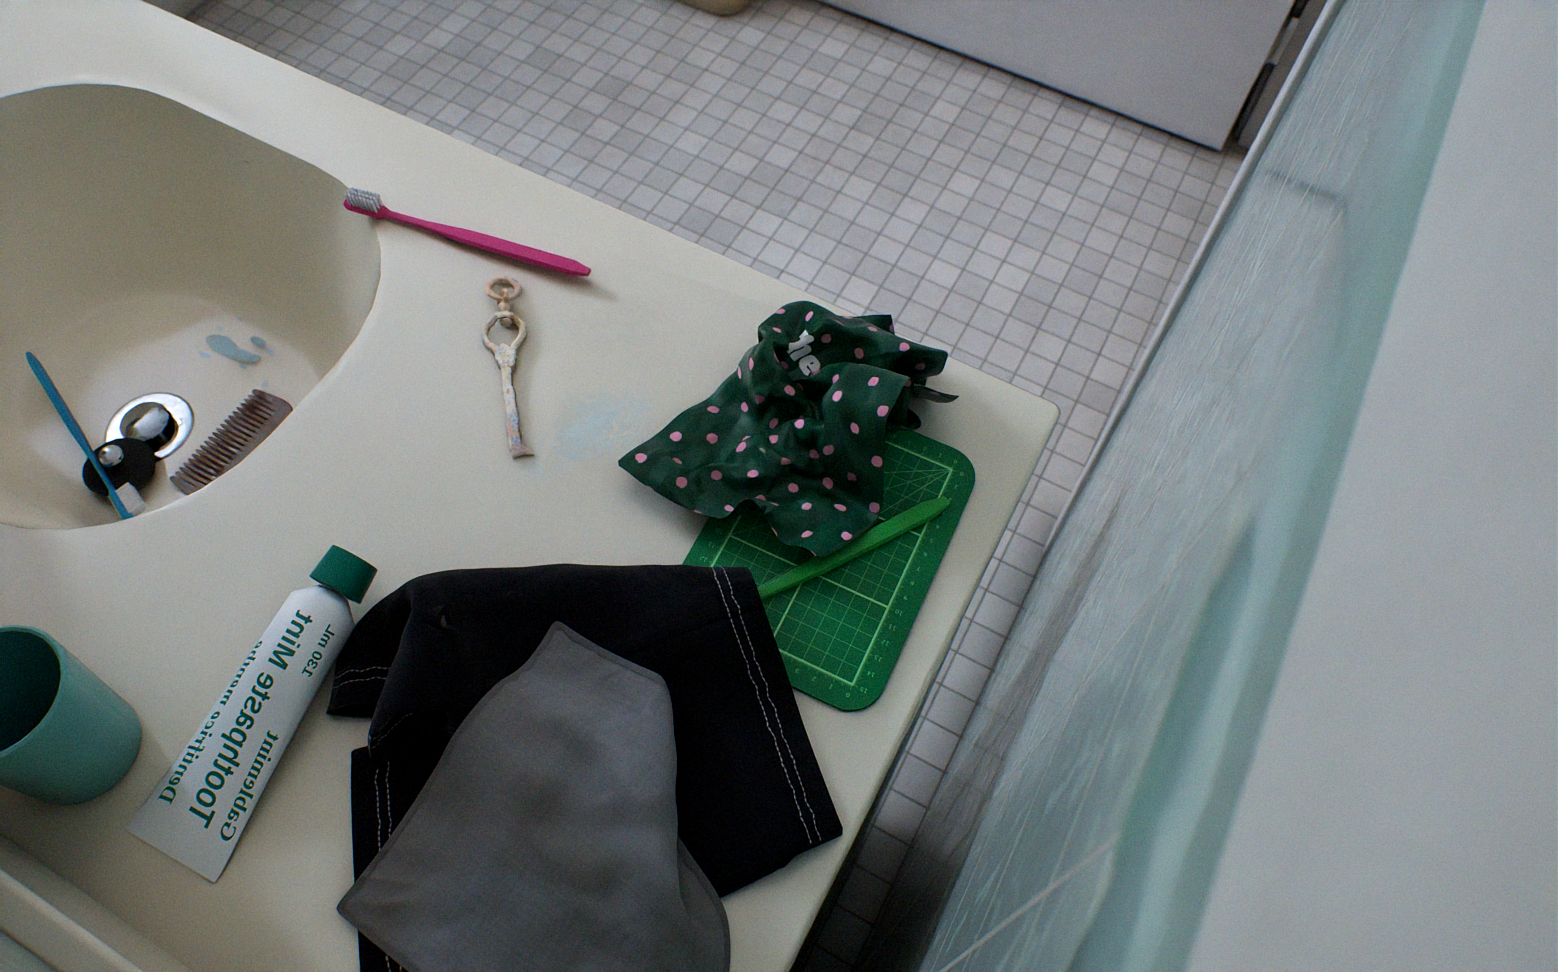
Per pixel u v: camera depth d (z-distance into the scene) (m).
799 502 0.632
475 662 0.571
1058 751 0.409
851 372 0.631
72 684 0.501
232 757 0.546
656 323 0.717
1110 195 1.929
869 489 0.634
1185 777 0.191
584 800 0.539
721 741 0.569
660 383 0.693
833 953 1.282
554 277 0.735
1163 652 0.291
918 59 2.103
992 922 0.367
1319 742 0.156
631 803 0.528
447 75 2.046
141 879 0.533
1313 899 0.133
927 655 0.604
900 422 0.627
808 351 0.662
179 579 0.615
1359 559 0.176
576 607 0.592
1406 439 0.181
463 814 0.537
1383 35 0.453
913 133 1.996
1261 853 0.158
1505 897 0.094
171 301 0.909
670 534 0.638
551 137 1.967
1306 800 0.150
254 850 0.541
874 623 0.610
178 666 0.589
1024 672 0.830
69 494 0.806
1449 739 0.118
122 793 0.554
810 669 0.595
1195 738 0.197
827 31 2.139
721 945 0.518
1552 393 0.133
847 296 1.793
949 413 0.687
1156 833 0.192
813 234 1.862
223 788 0.543
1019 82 2.077
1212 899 0.169
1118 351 1.751
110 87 0.827
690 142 1.969
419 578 0.585
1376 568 0.166
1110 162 1.972
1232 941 0.152
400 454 0.661
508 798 0.535
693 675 0.576
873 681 0.592
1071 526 1.226
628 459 0.640
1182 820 0.183
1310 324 0.280
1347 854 0.129
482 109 2.000
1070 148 1.988
